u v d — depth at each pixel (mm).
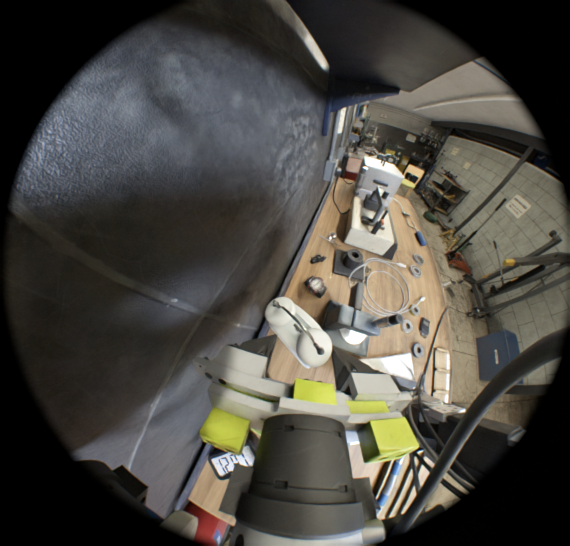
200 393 128
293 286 417
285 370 285
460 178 1704
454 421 55
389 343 307
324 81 146
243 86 53
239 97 57
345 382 91
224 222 102
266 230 184
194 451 123
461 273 1422
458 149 1601
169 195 54
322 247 510
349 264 417
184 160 52
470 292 1221
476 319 988
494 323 798
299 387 65
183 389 96
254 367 84
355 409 63
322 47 62
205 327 117
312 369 285
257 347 112
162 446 60
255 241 165
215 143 63
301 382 69
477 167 1192
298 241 438
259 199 139
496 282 907
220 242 106
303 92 114
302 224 408
